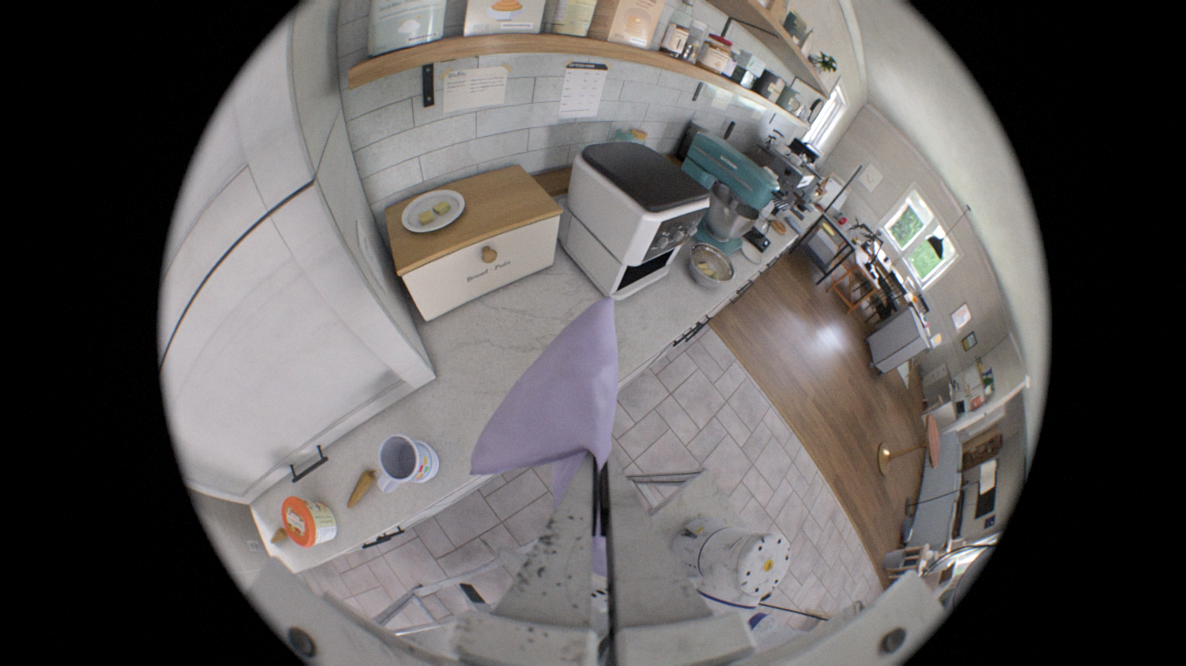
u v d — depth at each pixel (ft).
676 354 6.003
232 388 0.380
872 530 4.473
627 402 5.217
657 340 2.410
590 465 0.310
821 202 10.976
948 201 4.996
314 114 0.343
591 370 0.392
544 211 1.925
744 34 1.830
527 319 2.217
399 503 1.291
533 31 0.941
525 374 0.481
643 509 0.235
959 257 5.536
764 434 5.509
